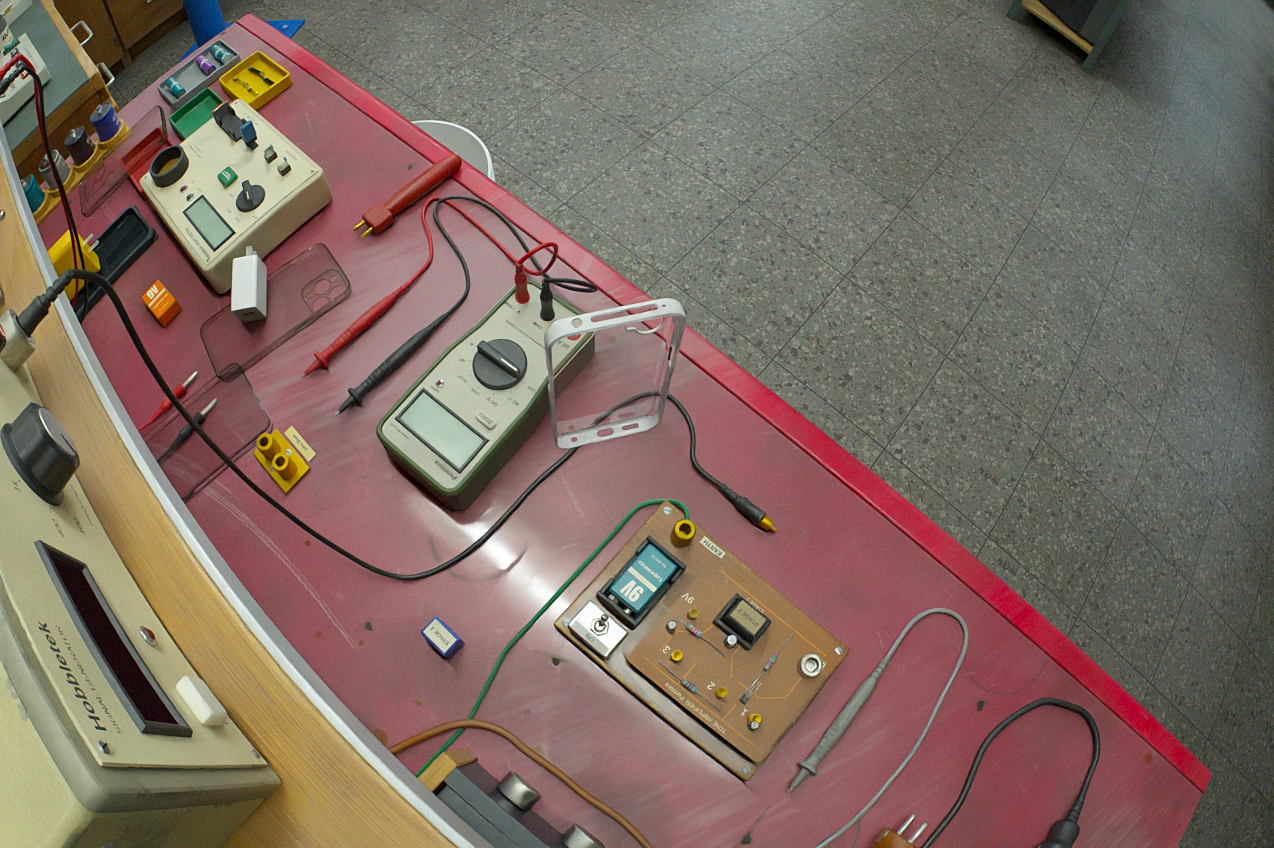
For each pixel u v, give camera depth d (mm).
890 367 1573
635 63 1904
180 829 128
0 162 272
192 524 223
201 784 130
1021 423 1552
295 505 530
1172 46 2595
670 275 1611
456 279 626
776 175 1770
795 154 1810
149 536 207
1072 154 1996
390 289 616
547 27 1950
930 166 1858
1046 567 1413
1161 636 1363
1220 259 1928
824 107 1905
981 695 518
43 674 98
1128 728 509
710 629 499
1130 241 1868
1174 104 2315
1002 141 1958
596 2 2023
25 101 619
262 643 200
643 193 1701
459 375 545
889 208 1769
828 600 543
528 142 1741
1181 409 1633
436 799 202
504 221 653
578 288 593
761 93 1900
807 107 1896
